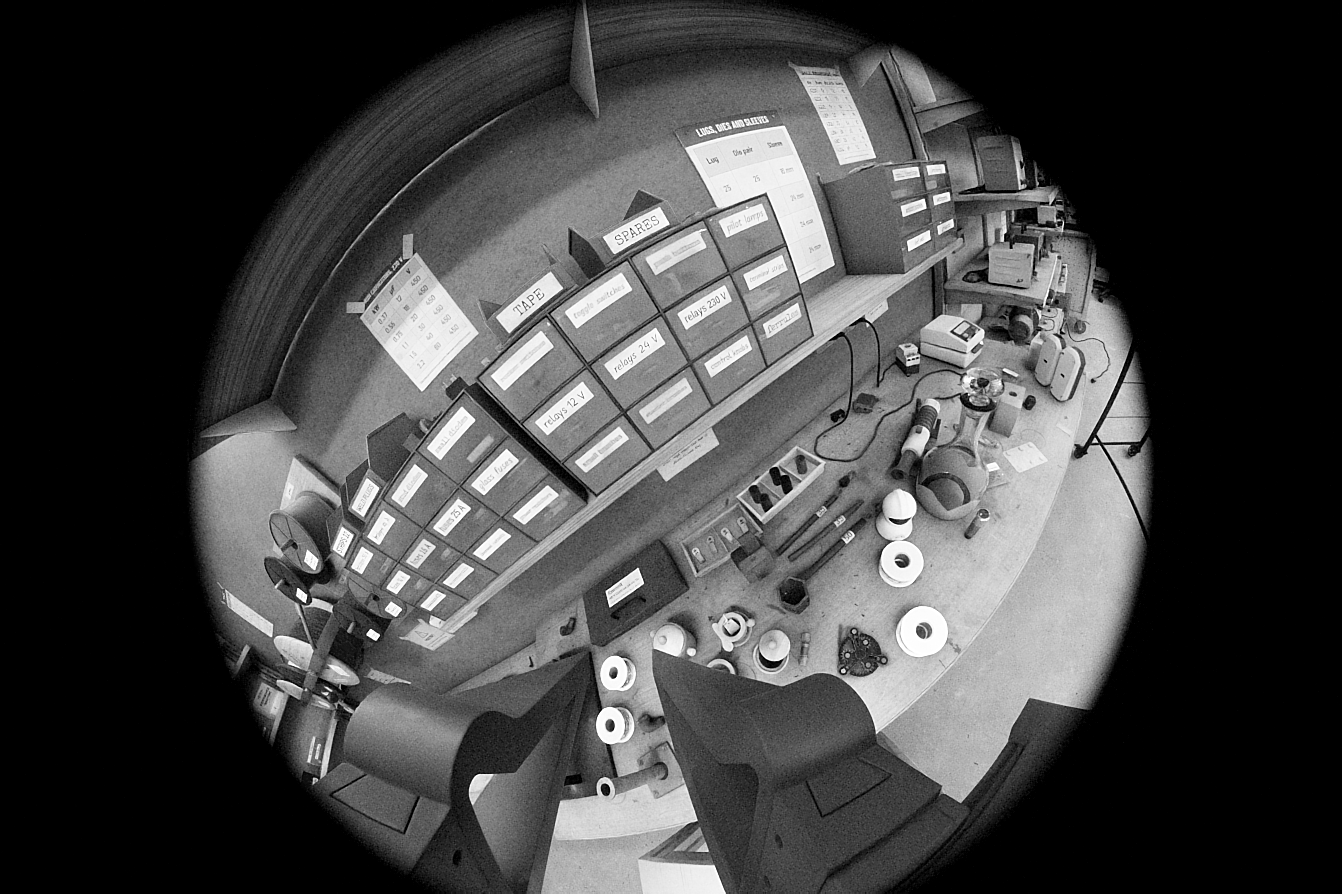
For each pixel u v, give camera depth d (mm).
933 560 306
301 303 137
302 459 238
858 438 545
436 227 213
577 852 553
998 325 658
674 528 701
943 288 551
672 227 222
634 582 576
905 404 511
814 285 472
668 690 63
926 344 529
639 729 369
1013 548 220
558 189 252
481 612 615
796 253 415
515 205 244
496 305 279
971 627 212
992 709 346
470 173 188
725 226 234
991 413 352
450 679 751
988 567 238
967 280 475
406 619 526
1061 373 203
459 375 342
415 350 290
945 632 218
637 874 432
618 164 254
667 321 278
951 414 421
